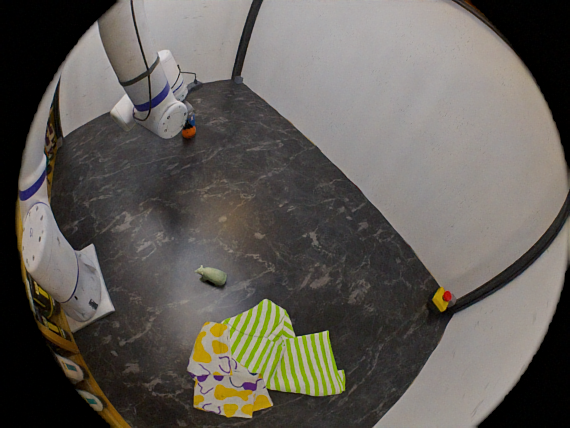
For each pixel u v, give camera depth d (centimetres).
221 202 70.8
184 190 69.1
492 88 36.4
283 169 86.8
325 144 97.2
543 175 30.5
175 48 80.2
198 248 60.3
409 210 78.7
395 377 52.7
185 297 51.8
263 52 97.9
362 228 81.8
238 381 42.2
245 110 103.3
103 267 46.7
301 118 100.7
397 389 50.2
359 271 71.2
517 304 35.2
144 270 51.5
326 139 95.7
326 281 66.1
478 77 38.7
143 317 44.7
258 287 59.5
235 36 96.0
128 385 31.7
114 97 76.0
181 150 78.0
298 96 96.8
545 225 33.3
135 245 54.1
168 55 46.5
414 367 55.6
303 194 82.5
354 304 64.2
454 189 62.2
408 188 76.1
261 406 40.8
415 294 72.1
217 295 54.9
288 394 44.8
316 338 54.9
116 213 56.6
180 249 58.4
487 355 32.1
